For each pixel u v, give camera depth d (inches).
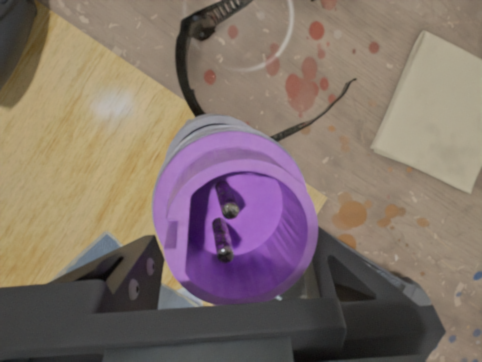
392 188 15.27
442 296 16.45
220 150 4.36
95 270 4.08
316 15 13.73
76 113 12.58
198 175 3.61
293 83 13.88
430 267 16.13
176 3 12.79
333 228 15.03
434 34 14.68
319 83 14.10
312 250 4.05
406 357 2.85
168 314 2.94
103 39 12.53
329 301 2.93
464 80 14.81
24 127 12.35
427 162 15.20
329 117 14.36
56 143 12.60
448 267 16.29
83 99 12.56
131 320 2.92
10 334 2.90
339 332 2.82
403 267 15.88
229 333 2.78
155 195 4.54
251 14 13.30
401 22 14.36
